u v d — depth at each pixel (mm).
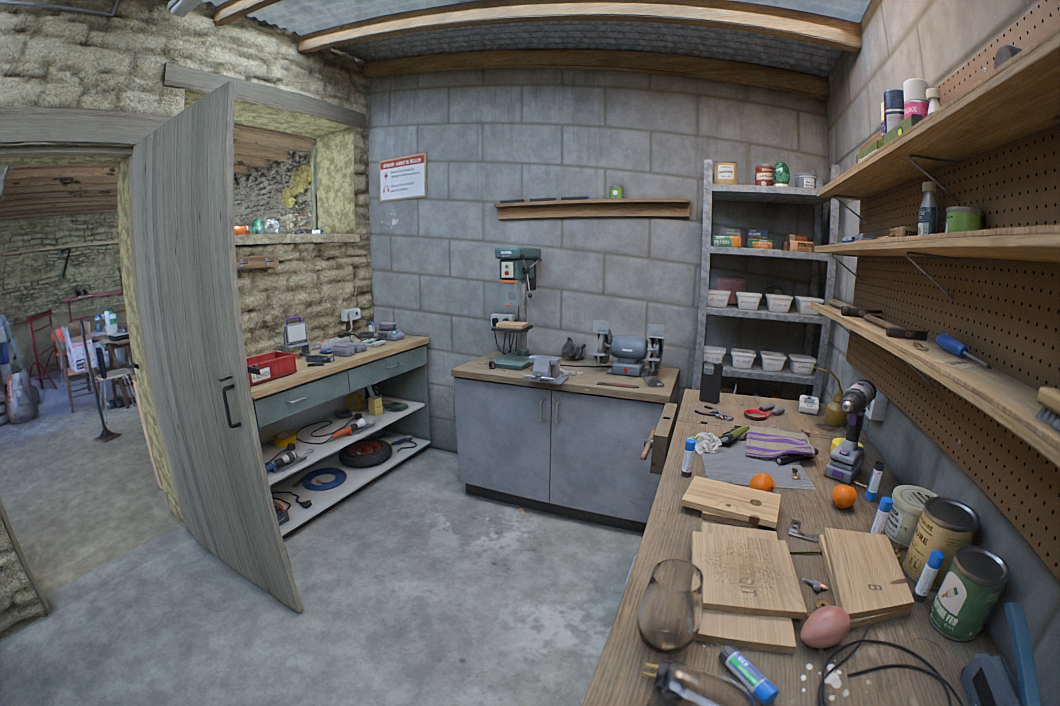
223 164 1150
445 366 3010
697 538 742
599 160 2293
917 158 655
